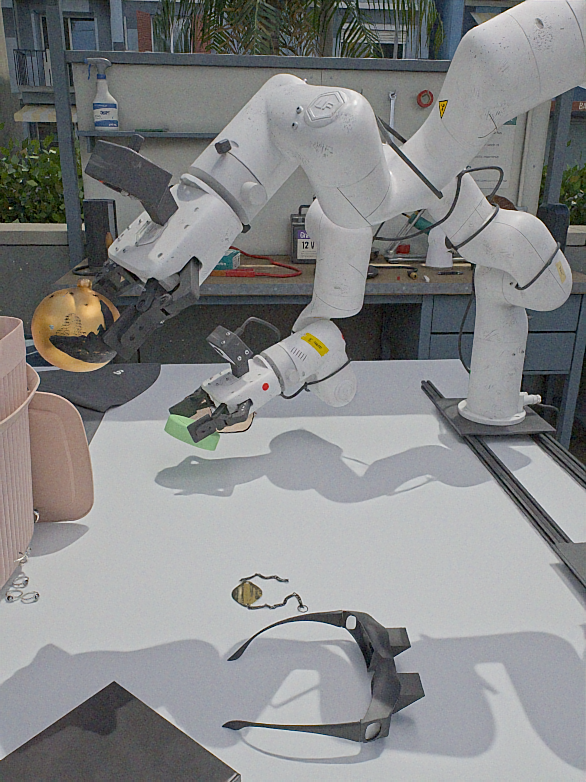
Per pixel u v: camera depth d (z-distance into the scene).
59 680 0.679
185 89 2.631
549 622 0.774
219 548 0.906
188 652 0.720
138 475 1.103
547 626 0.767
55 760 0.579
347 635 0.748
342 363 1.150
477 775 0.583
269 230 2.843
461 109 0.621
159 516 0.982
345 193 0.624
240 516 0.986
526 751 0.607
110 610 0.783
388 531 0.953
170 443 1.224
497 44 0.568
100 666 0.698
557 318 2.463
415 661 0.712
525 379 3.140
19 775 0.565
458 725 0.633
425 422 1.335
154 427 1.292
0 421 0.743
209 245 0.608
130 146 0.592
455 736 0.621
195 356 3.030
